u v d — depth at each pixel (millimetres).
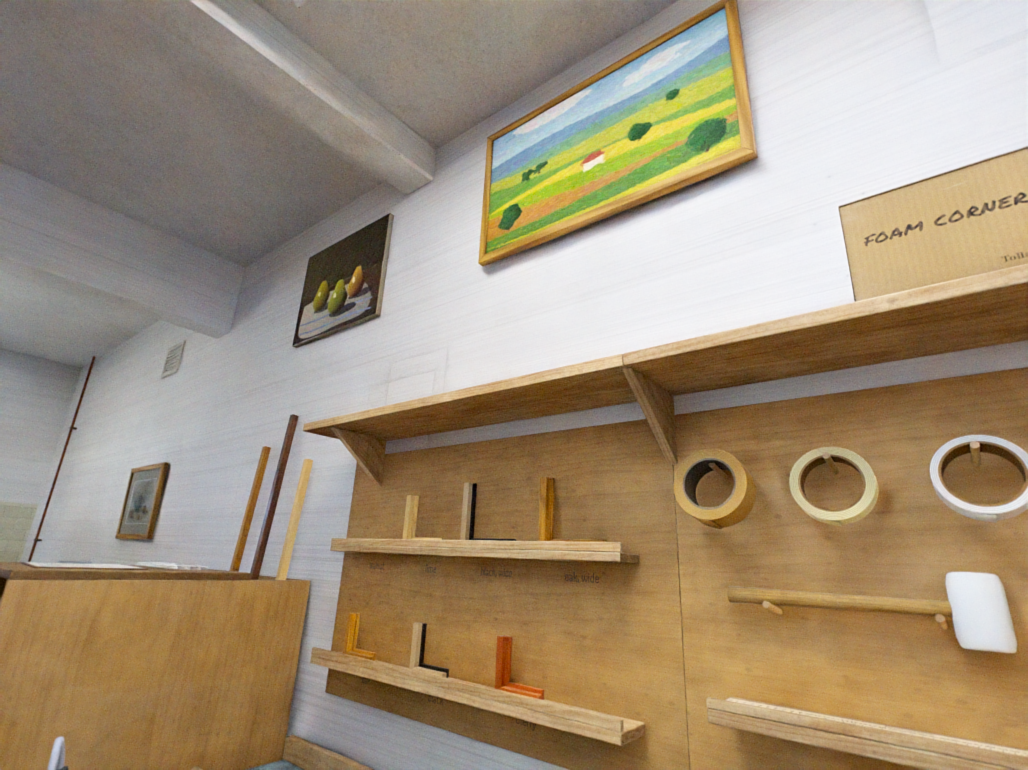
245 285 2516
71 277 2036
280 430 1916
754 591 781
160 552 2271
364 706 1281
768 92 1060
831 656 734
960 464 705
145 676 1178
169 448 2541
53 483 3593
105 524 2809
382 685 1239
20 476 3785
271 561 1713
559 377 934
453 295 1509
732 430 903
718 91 1097
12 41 1464
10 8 1373
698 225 1076
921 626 685
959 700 645
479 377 1350
